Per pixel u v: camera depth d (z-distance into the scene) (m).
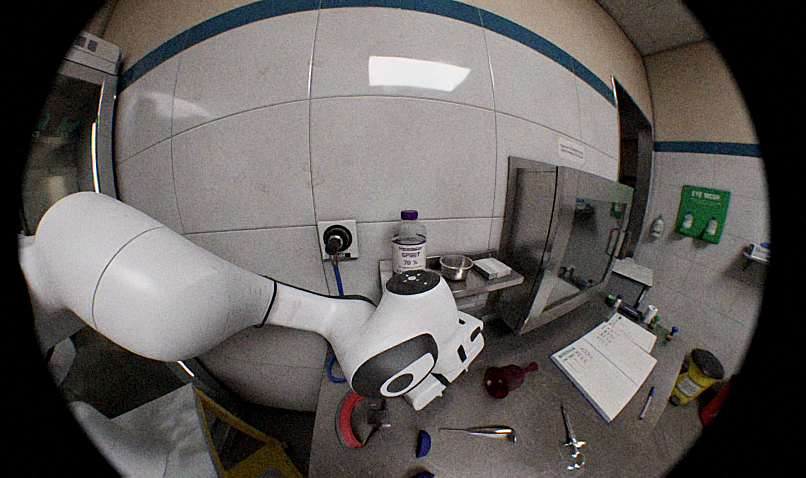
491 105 0.343
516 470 0.101
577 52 0.298
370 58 0.279
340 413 0.225
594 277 0.515
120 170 0.193
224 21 0.159
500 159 0.387
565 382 0.247
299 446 0.462
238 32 0.188
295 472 0.265
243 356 0.465
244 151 0.298
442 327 0.182
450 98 0.329
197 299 0.074
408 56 0.287
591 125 0.393
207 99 0.234
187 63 0.176
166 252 0.066
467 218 0.419
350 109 0.312
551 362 0.322
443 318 0.182
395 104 0.321
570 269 0.652
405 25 0.256
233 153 0.293
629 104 0.421
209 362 0.462
